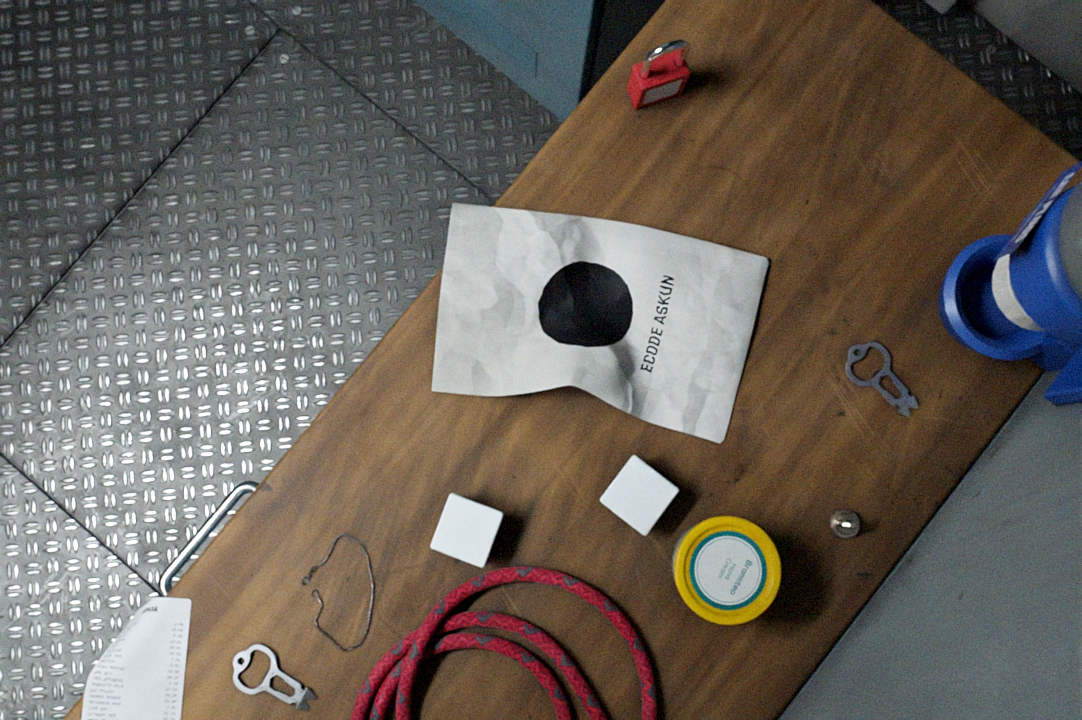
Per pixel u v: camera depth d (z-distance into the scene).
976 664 0.578
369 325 1.652
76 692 1.590
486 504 0.789
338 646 0.776
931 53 0.827
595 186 0.816
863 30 0.829
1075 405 0.709
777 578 0.731
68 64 1.700
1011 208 0.813
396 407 0.797
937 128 0.820
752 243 0.810
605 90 0.824
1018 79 1.695
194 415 1.637
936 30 1.704
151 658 0.776
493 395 0.793
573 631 0.778
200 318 1.654
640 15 1.383
